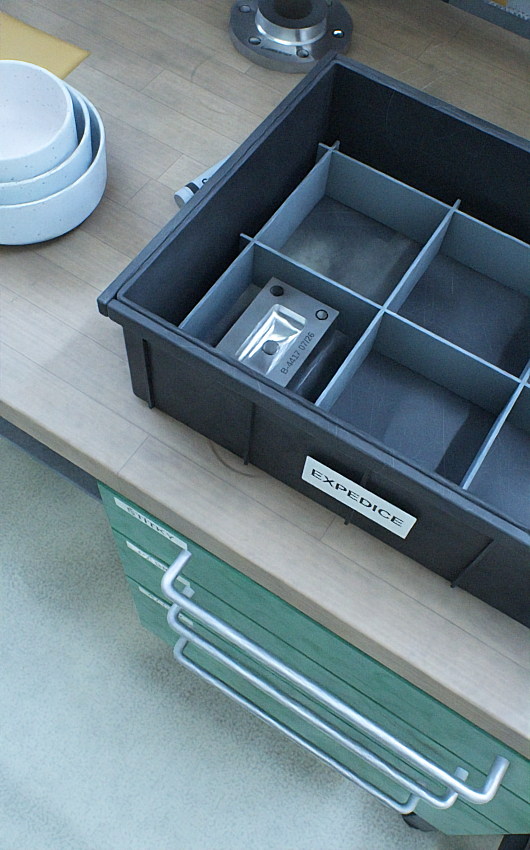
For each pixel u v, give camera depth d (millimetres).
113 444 573
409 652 518
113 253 655
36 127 657
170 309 568
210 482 565
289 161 626
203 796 1272
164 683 1348
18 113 660
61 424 578
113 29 785
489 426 597
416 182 651
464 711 528
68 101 608
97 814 1249
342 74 609
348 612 528
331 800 1282
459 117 583
